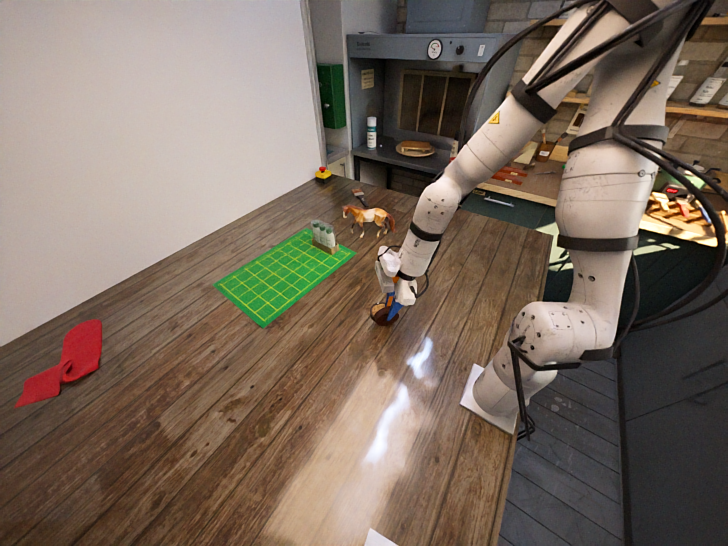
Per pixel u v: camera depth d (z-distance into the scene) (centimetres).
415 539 42.5
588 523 105.6
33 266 69.0
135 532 43.2
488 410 54.7
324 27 141.0
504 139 35.3
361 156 180.3
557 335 33.7
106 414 56.9
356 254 97.7
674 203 123.5
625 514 105.8
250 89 99.7
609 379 149.8
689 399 90.9
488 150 36.8
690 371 99.8
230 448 52.2
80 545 42.1
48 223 68.4
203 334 72.1
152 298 82.1
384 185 249.1
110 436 53.8
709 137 125.9
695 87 119.4
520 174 146.8
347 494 46.8
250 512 45.1
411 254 51.8
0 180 59.2
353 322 74.8
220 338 71.2
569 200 32.1
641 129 26.9
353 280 87.5
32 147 61.3
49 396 59.6
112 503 46.0
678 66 118.6
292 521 44.2
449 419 55.9
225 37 86.0
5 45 53.2
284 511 45.2
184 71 80.4
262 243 103.3
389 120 197.2
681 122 127.3
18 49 54.7
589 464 120.2
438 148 183.2
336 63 149.5
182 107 83.6
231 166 105.3
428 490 47.2
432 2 130.5
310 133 134.1
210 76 86.8
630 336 144.3
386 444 52.5
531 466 120.0
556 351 34.1
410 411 57.1
